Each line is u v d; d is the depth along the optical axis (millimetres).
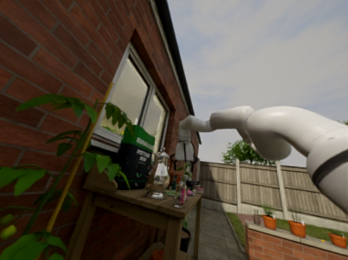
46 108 448
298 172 3975
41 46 430
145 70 1229
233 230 2548
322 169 153
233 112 420
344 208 137
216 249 1774
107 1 680
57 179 299
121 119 475
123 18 800
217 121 473
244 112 390
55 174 481
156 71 1285
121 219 850
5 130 362
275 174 4158
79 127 561
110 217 755
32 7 405
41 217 446
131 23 876
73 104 260
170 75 1676
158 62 1311
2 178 213
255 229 1691
